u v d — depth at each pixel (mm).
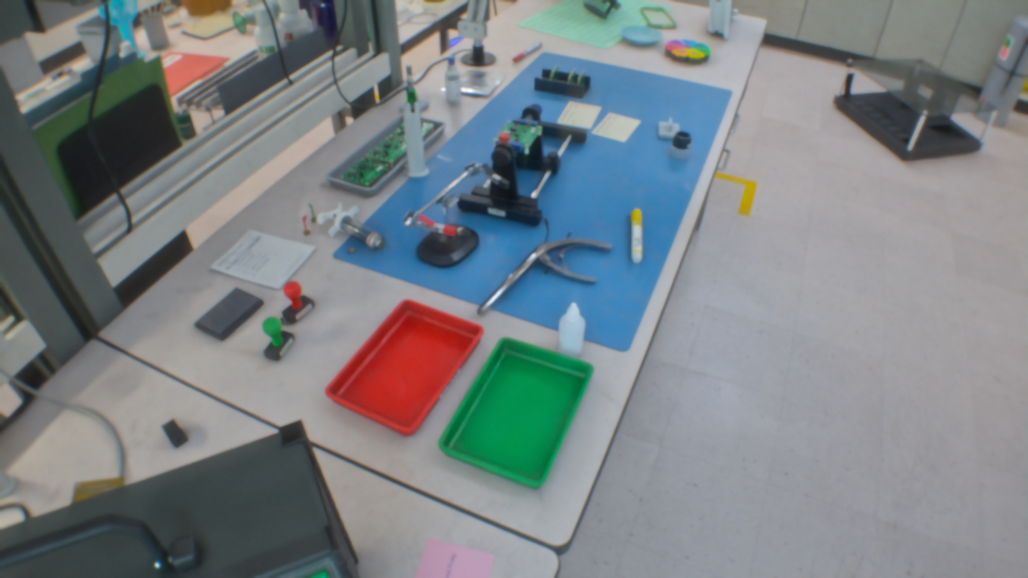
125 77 1003
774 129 3001
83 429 751
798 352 1952
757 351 1953
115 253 869
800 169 2740
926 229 2447
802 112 3151
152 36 1626
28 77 3058
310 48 1412
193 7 1823
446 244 991
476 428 770
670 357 1932
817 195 2594
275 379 821
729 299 2122
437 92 1426
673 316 2059
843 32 3494
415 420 776
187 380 815
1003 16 3026
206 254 1004
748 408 1794
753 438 1720
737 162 2763
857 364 1917
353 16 1346
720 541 1501
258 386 812
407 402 796
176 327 885
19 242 716
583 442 761
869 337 2002
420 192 1130
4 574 412
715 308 2089
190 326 887
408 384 817
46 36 3452
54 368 905
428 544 663
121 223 957
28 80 3064
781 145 2889
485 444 753
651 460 1669
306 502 468
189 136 1276
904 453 1677
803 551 1477
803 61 3657
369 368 834
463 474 727
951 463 1649
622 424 1752
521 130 1071
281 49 1328
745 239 2361
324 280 962
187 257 998
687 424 1753
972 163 2867
